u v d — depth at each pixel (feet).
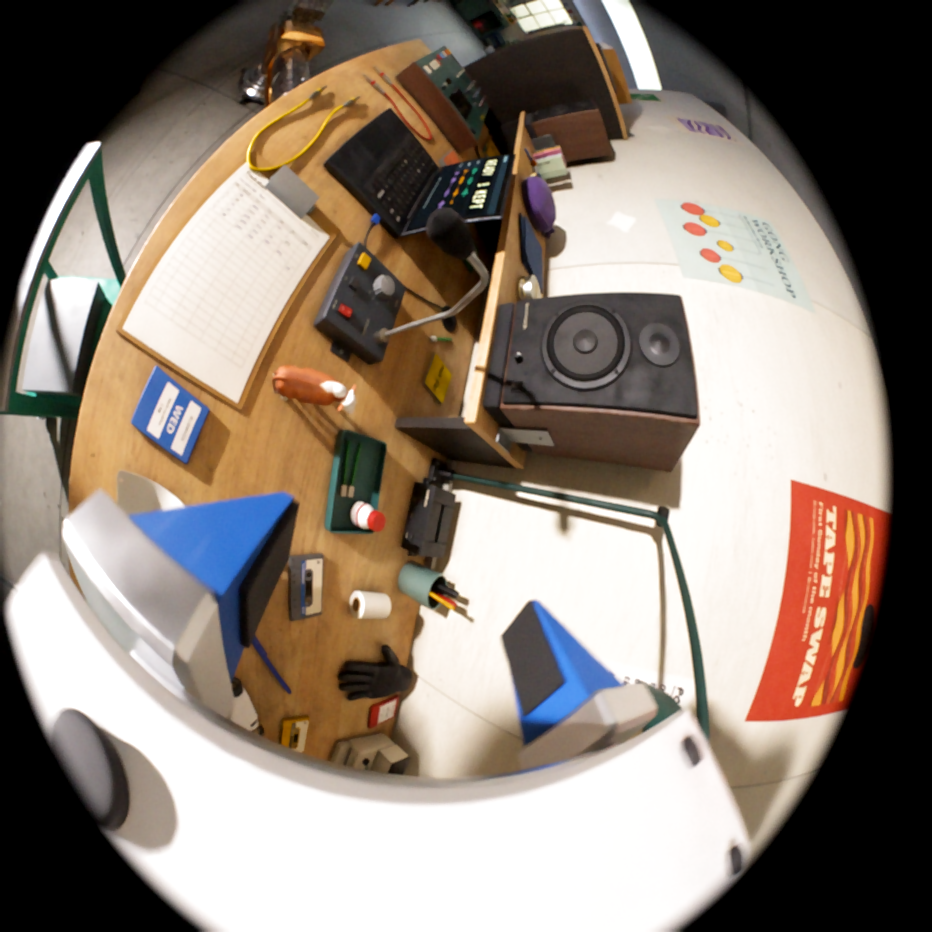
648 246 1.422
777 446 0.688
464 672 1.779
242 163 0.575
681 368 0.715
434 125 1.489
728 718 0.549
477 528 1.995
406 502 1.890
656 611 1.124
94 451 0.377
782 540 0.595
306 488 1.278
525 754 0.171
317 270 1.124
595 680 0.176
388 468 1.724
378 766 1.492
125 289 0.361
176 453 0.709
